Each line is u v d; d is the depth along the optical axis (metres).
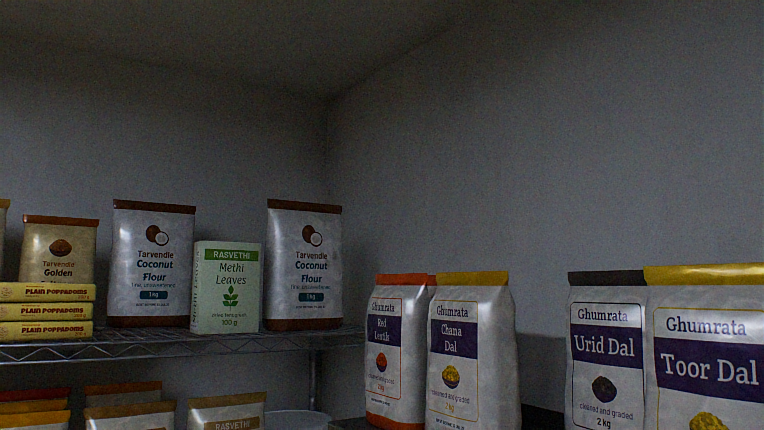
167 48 1.343
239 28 1.239
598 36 0.899
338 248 1.262
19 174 1.248
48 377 1.237
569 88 0.942
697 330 0.490
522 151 1.023
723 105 0.722
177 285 1.258
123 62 1.403
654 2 0.817
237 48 1.345
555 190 0.951
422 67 1.315
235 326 1.102
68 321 0.927
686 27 0.772
